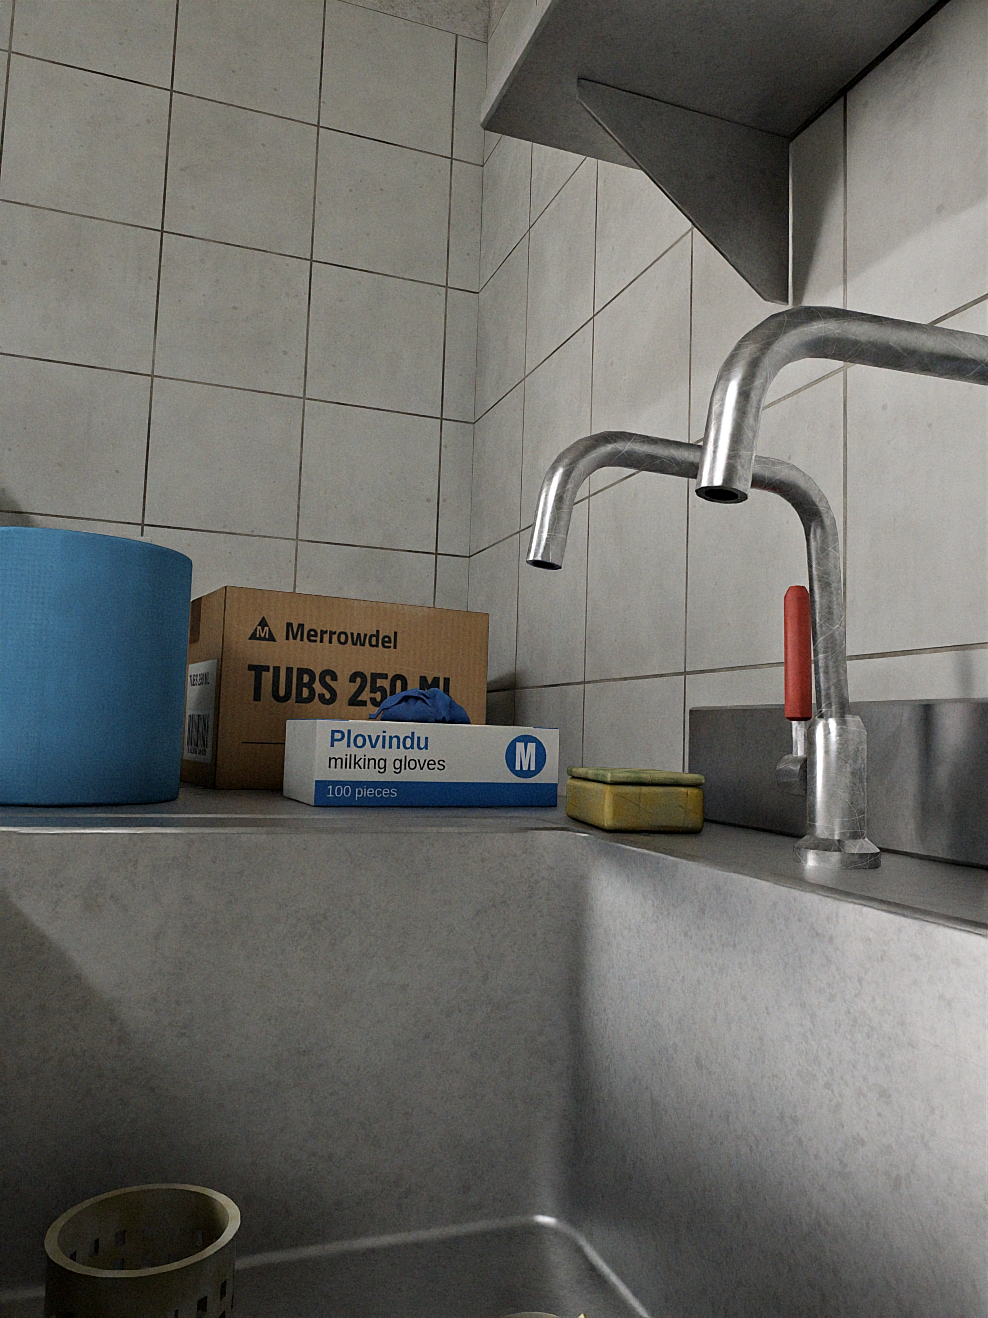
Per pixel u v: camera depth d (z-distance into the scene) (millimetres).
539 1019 644
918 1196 359
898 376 610
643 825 636
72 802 690
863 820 500
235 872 586
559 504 438
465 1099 625
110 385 1255
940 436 575
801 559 691
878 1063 382
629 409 957
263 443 1318
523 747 843
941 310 580
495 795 829
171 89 1306
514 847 648
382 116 1408
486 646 1092
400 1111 610
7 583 688
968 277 561
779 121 707
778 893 448
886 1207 373
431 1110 617
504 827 651
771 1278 435
